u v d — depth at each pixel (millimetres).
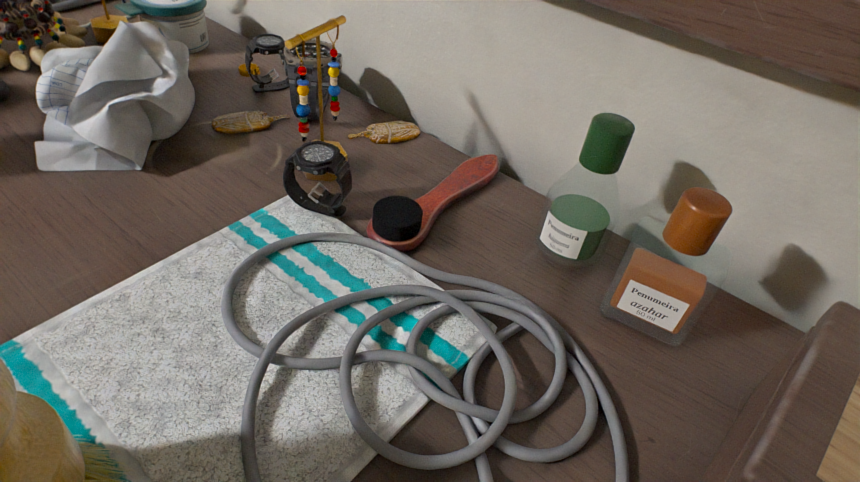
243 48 612
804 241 360
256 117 494
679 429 307
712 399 324
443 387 300
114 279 346
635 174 415
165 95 438
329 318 335
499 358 316
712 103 355
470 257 394
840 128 317
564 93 420
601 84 398
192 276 348
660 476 285
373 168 465
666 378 332
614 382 326
